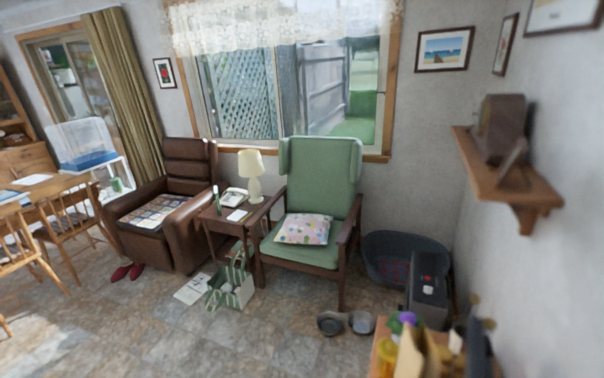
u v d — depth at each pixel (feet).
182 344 5.727
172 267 7.437
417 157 6.558
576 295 2.105
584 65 2.344
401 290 6.559
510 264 3.375
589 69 2.269
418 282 4.666
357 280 6.960
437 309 4.266
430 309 4.318
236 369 5.168
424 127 6.214
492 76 5.161
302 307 6.338
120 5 8.114
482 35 5.137
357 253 7.903
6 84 11.346
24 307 7.024
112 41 8.304
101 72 8.998
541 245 2.701
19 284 7.843
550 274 2.488
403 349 2.697
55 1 9.039
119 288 7.376
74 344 5.930
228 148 8.647
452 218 6.849
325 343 5.497
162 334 5.982
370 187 7.385
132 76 8.571
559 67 2.754
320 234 5.892
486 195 2.613
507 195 2.544
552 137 2.732
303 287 6.890
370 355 5.208
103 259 8.600
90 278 7.836
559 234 2.421
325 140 6.771
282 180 8.476
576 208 2.227
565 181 2.423
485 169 3.087
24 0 9.133
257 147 8.294
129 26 8.308
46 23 9.700
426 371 2.441
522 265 3.054
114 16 7.868
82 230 7.529
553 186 2.609
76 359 5.609
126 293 7.187
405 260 7.410
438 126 6.091
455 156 6.213
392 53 5.802
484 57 5.262
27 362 5.635
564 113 2.566
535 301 2.691
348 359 5.172
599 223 1.951
